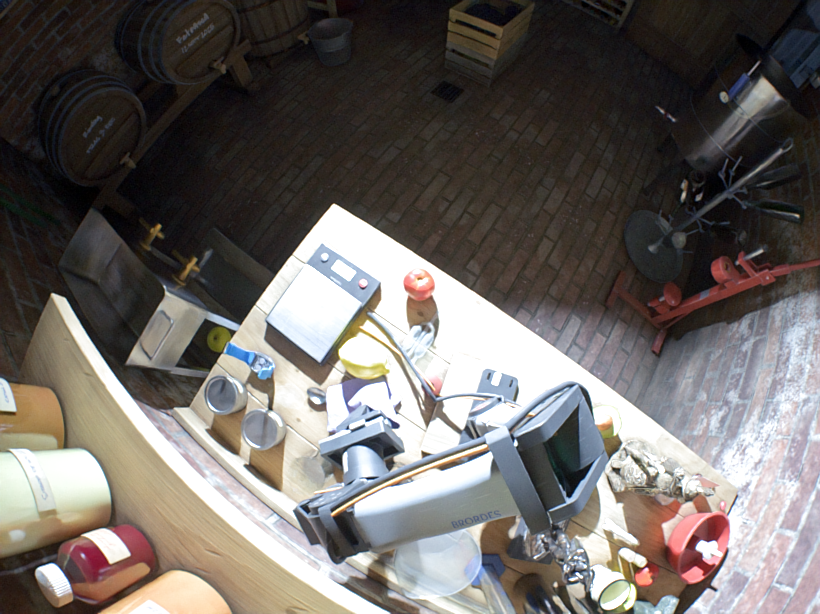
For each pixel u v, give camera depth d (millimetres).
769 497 522
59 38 800
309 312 727
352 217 800
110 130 1129
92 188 1695
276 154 1833
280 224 1735
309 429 702
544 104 1915
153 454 217
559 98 1933
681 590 584
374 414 468
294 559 217
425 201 1754
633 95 1977
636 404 1533
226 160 1835
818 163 696
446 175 1789
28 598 94
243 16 1510
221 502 224
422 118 1875
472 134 1849
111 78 1026
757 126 887
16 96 769
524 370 726
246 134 1876
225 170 1820
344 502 302
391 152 1821
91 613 143
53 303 244
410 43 2042
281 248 1706
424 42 2044
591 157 1829
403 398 716
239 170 1815
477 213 1741
